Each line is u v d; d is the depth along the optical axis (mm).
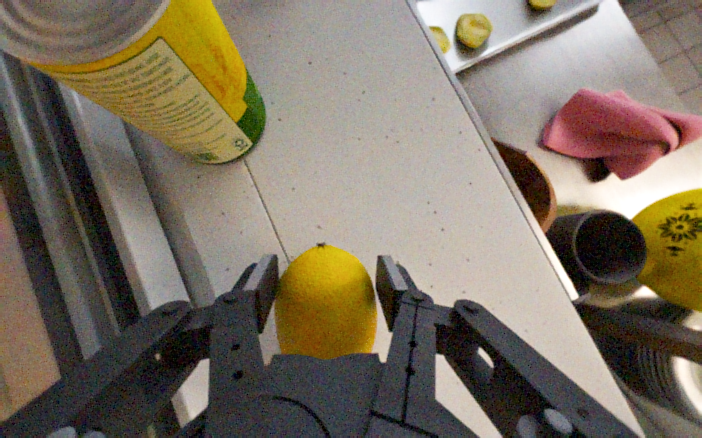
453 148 184
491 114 380
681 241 261
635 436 52
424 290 172
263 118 177
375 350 167
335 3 197
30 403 54
